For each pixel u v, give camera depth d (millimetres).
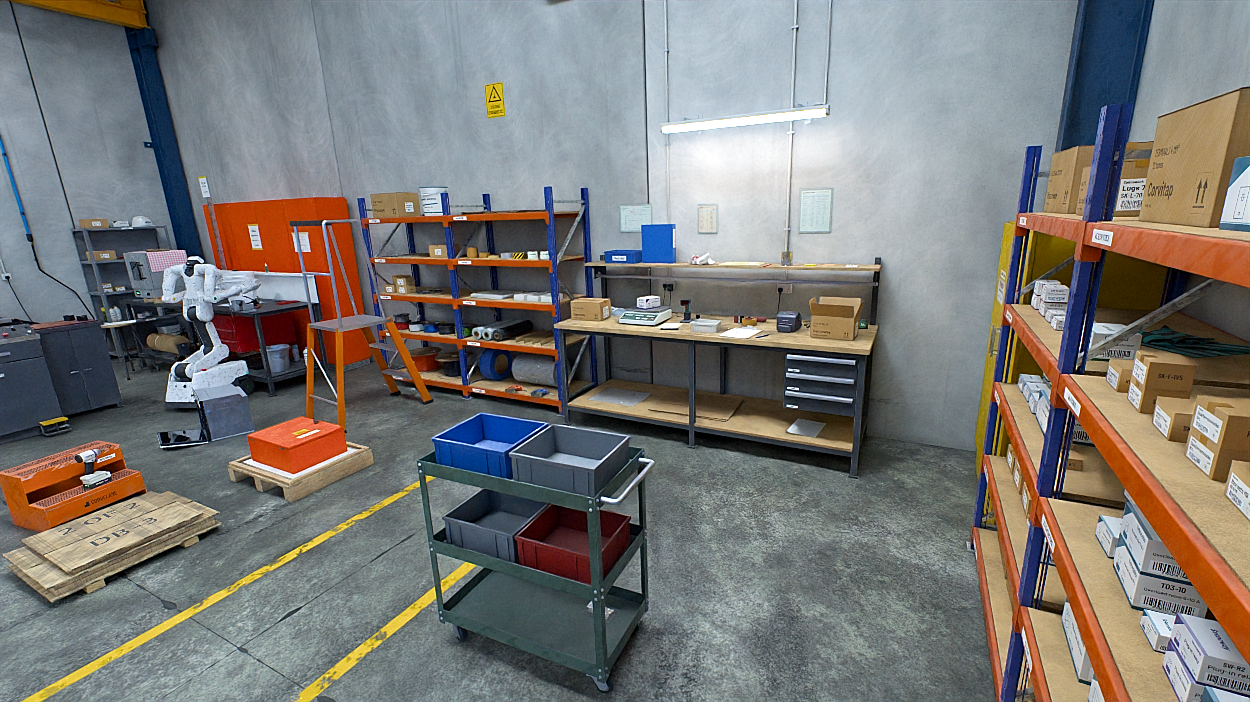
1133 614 1129
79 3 6719
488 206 5437
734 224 4352
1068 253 2411
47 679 2207
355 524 3255
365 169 6186
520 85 4973
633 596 2362
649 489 3546
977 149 3498
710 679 2102
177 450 4415
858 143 3807
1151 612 1080
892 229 3834
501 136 5204
